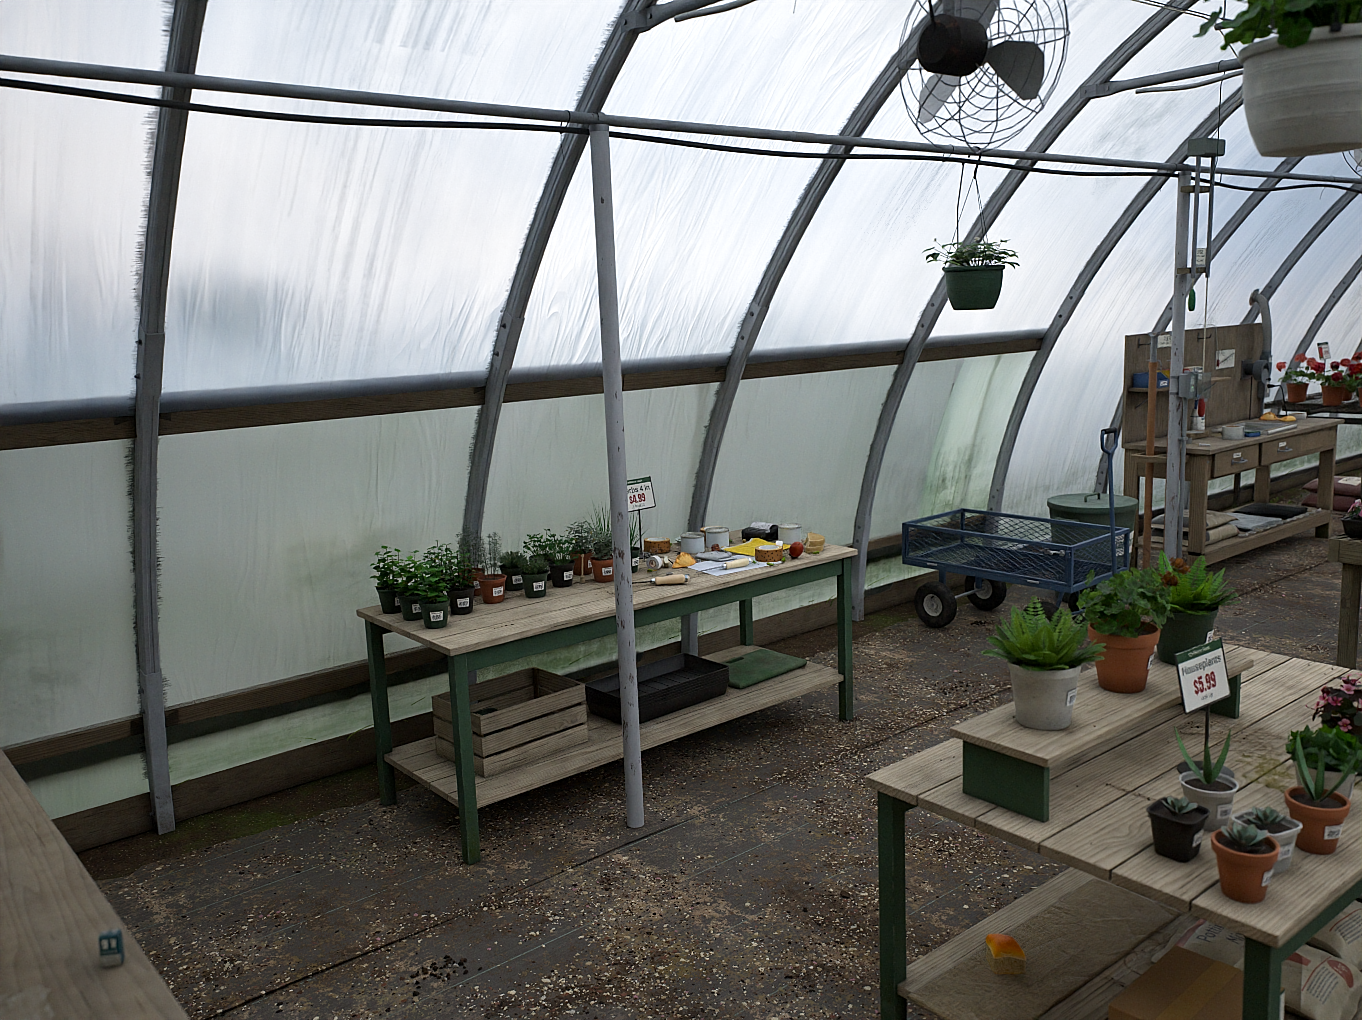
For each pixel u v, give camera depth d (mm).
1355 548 4298
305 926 3391
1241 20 1931
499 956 3188
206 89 2801
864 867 3599
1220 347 7649
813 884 3507
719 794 4168
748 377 5133
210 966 3206
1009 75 2364
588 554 4444
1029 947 2772
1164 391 7246
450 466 4373
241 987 3094
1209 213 5819
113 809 3973
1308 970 2538
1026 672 2397
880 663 5587
